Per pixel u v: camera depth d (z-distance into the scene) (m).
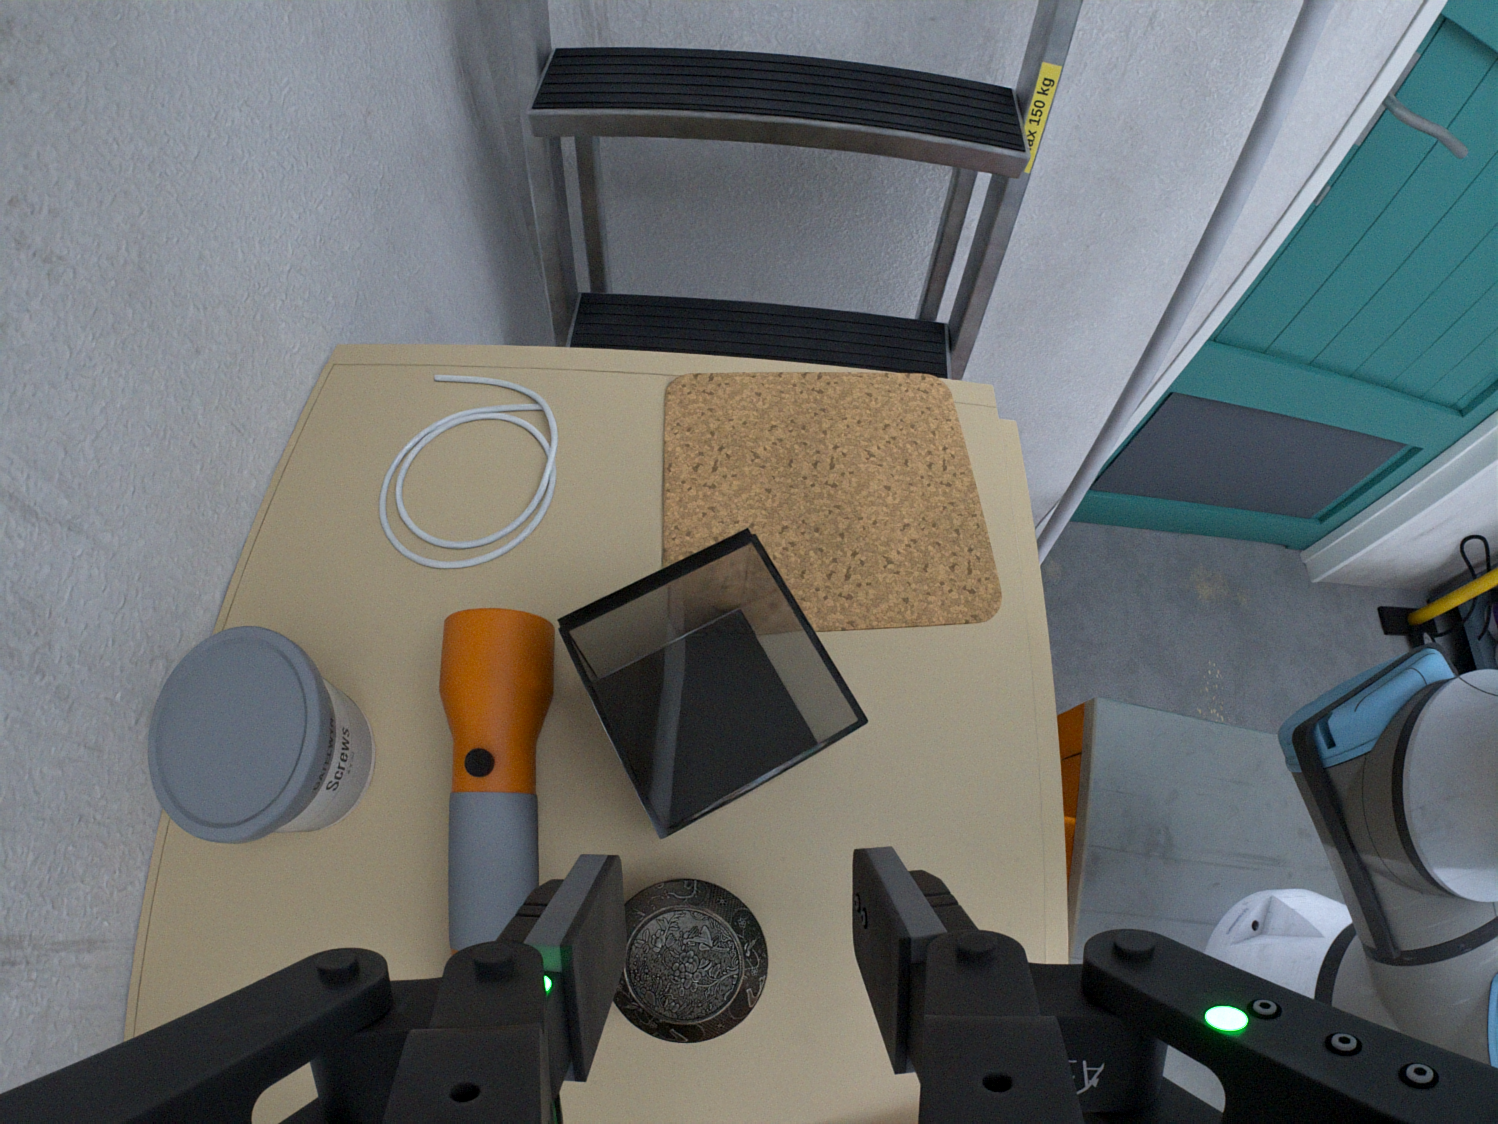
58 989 0.160
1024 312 0.747
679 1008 0.198
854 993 0.230
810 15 0.464
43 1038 0.145
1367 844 0.192
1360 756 0.202
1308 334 0.800
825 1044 0.220
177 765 0.193
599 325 0.606
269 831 0.191
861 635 0.300
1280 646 1.253
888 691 0.289
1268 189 0.531
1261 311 0.783
